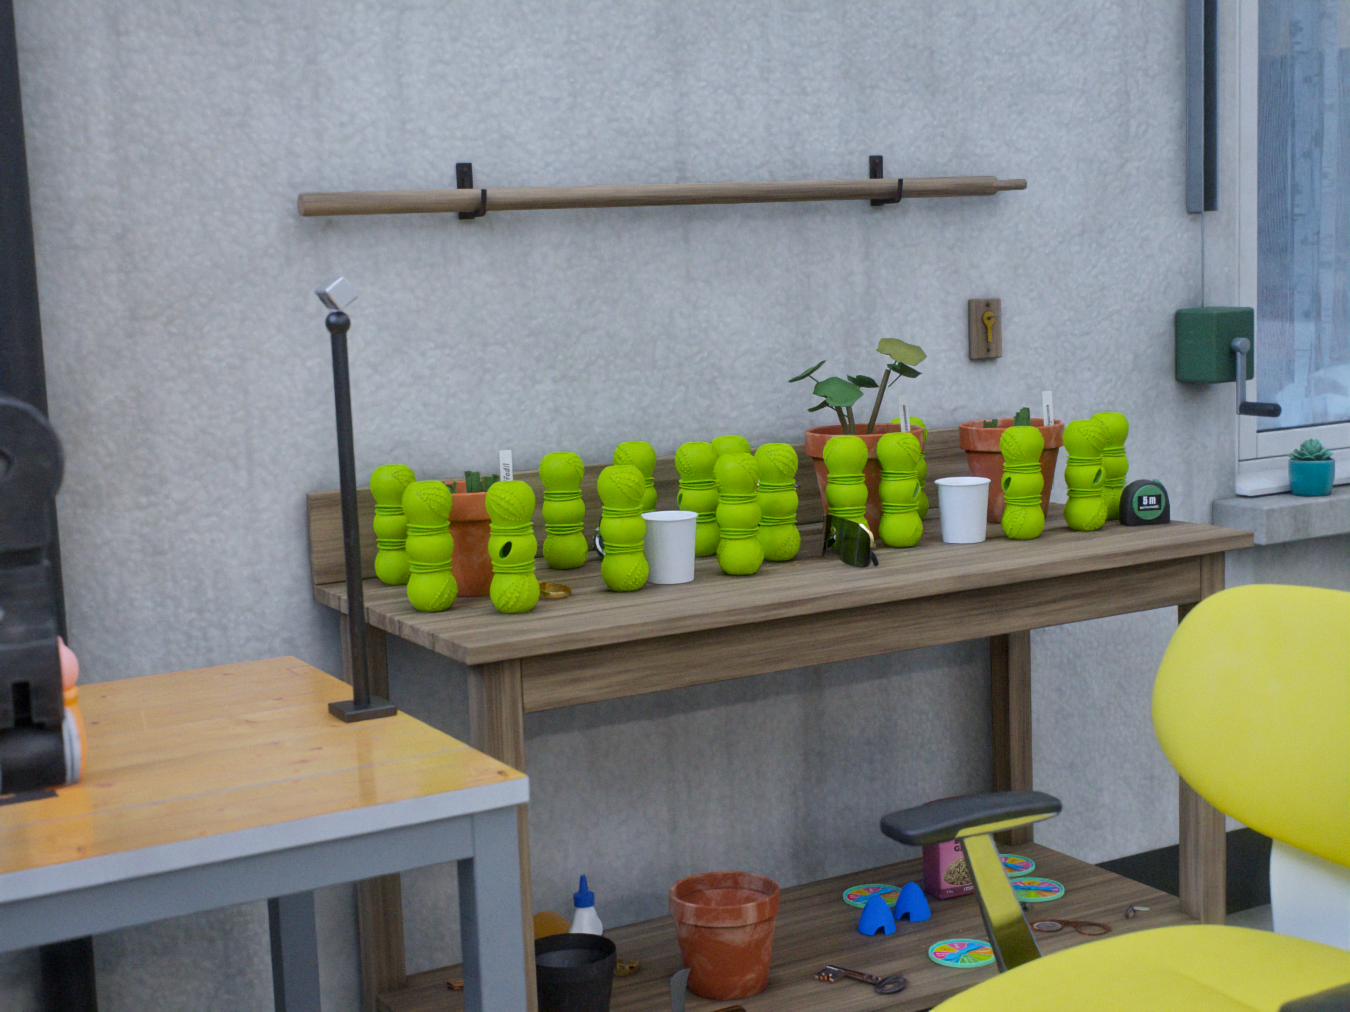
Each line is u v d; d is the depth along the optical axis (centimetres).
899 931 298.6
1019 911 213.1
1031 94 333.0
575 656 241.0
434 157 281.6
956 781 340.1
